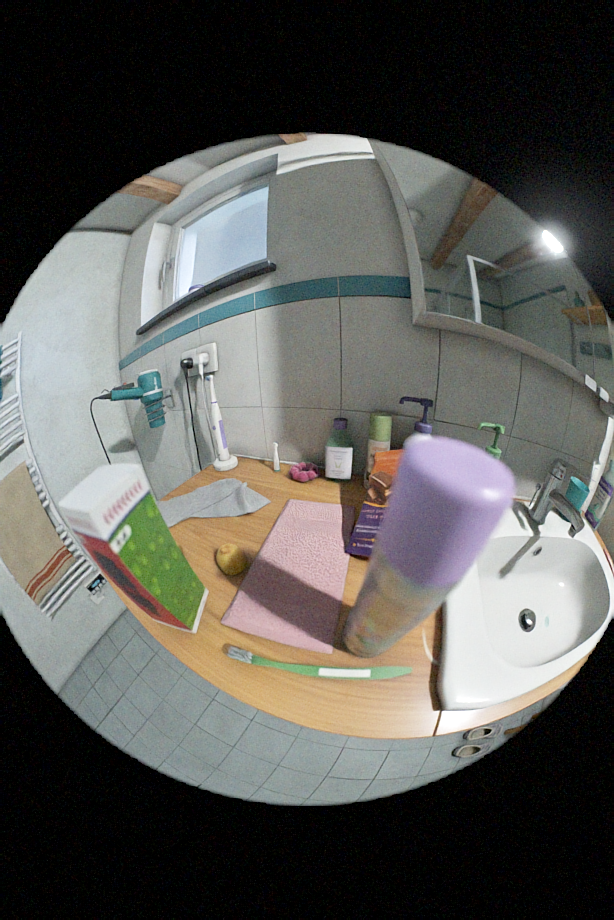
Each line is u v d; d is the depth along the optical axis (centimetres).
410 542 7.1
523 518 26.0
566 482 24.8
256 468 53.2
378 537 10.1
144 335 53.7
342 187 13.7
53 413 38.3
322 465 51.9
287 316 37.3
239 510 37.3
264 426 52.7
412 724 6.4
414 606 8.0
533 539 22.0
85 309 33.7
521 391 25.3
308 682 12.9
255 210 28.7
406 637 16.2
